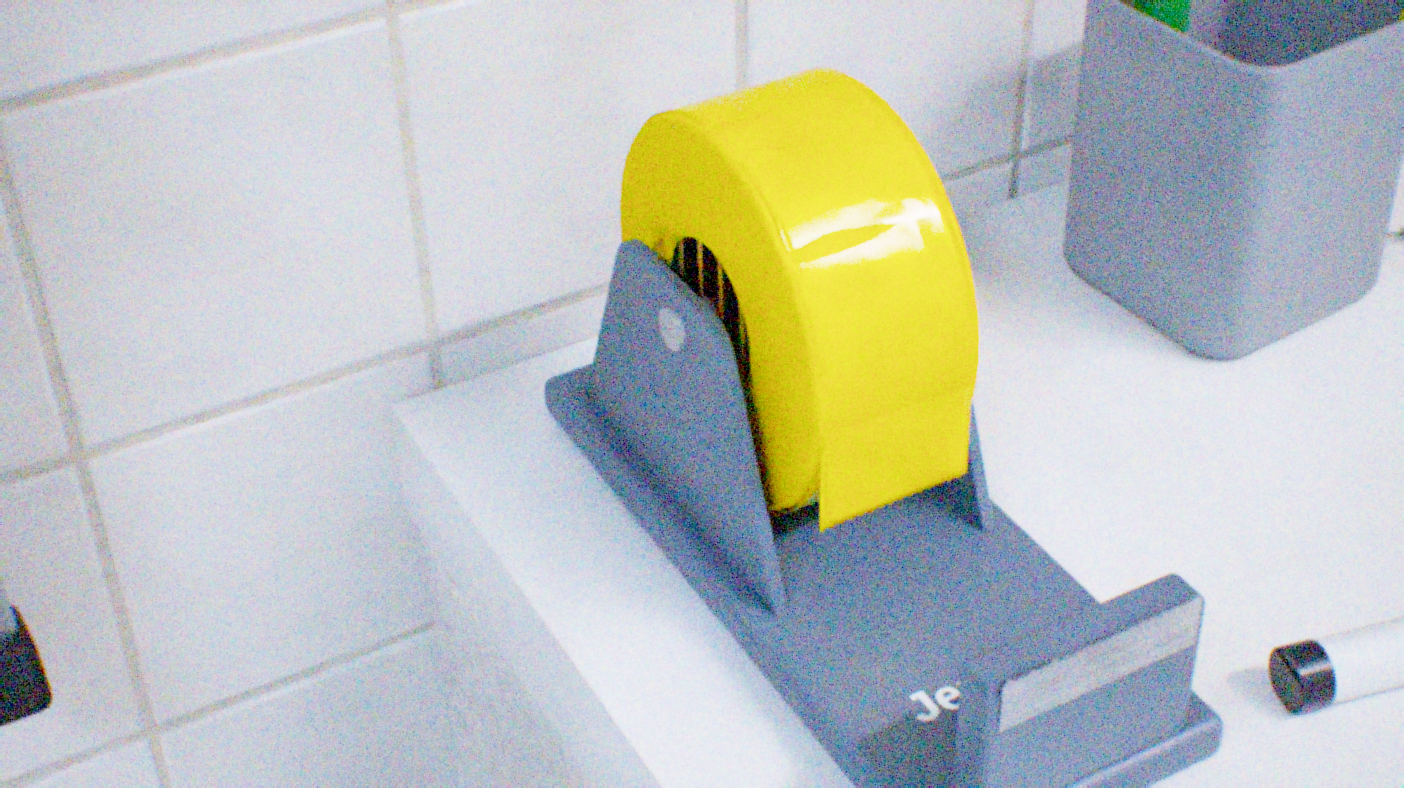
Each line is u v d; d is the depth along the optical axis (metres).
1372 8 0.604
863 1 0.617
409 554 0.642
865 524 0.533
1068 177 0.704
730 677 0.511
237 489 0.595
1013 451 0.583
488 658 0.612
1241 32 0.650
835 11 0.614
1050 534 0.553
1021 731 0.436
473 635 0.620
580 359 0.624
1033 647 0.434
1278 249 0.594
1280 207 0.584
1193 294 0.604
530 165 0.587
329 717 0.662
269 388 0.582
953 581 0.514
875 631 0.500
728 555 0.521
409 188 0.572
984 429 0.591
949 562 0.520
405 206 0.573
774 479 0.504
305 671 0.648
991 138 0.675
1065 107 0.685
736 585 0.515
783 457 0.495
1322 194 0.593
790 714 0.500
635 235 0.537
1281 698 0.500
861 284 0.468
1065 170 0.701
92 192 0.523
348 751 0.674
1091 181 0.626
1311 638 0.518
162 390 0.565
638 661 0.516
